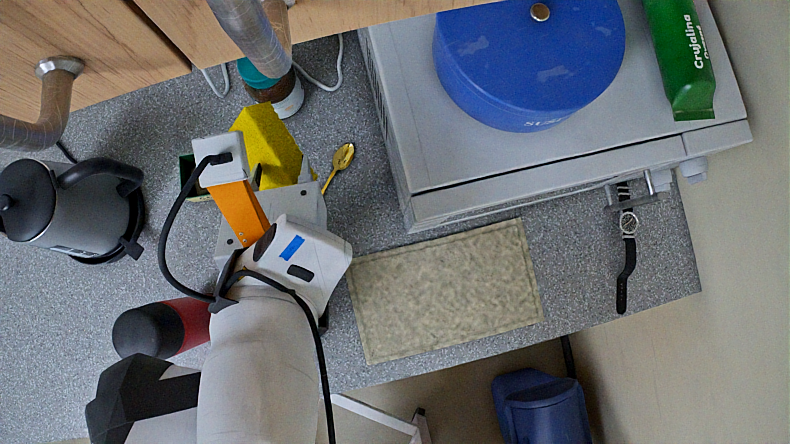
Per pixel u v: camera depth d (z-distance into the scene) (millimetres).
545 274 807
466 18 467
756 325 666
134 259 767
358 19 215
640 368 1115
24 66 168
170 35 185
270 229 373
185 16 175
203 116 824
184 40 192
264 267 366
